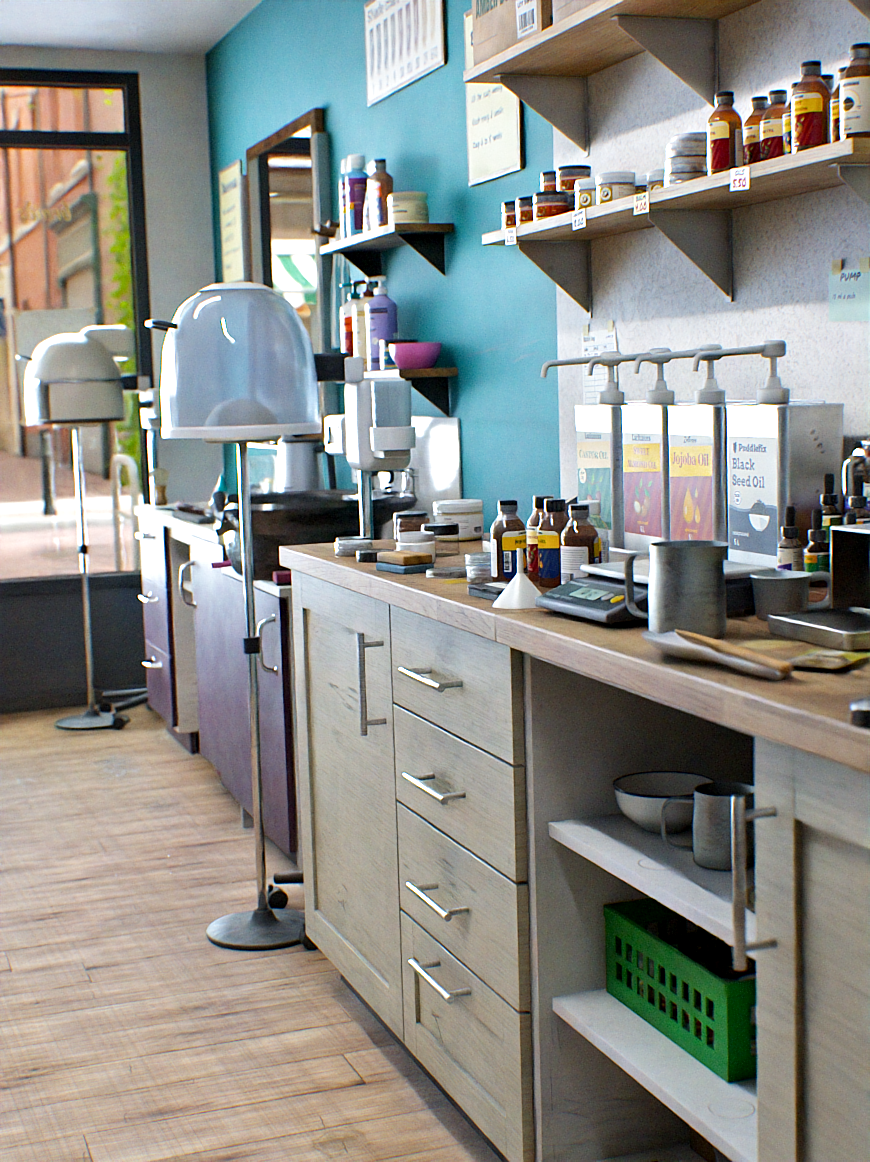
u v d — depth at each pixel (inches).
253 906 148.29
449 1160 98.44
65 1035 119.63
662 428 104.02
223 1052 115.66
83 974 132.15
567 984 86.36
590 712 85.26
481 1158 98.57
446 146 152.78
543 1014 86.05
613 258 122.08
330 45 184.52
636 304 119.11
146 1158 99.92
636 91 116.90
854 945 57.10
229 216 233.79
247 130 222.40
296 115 199.40
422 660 97.29
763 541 93.25
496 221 142.71
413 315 164.54
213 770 202.37
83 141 239.11
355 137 178.26
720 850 75.40
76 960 135.55
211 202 245.55
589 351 126.73
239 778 171.11
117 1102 107.98
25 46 233.60
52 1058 115.54
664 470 104.25
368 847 111.42
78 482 229.87
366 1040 116.98
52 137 237.57
